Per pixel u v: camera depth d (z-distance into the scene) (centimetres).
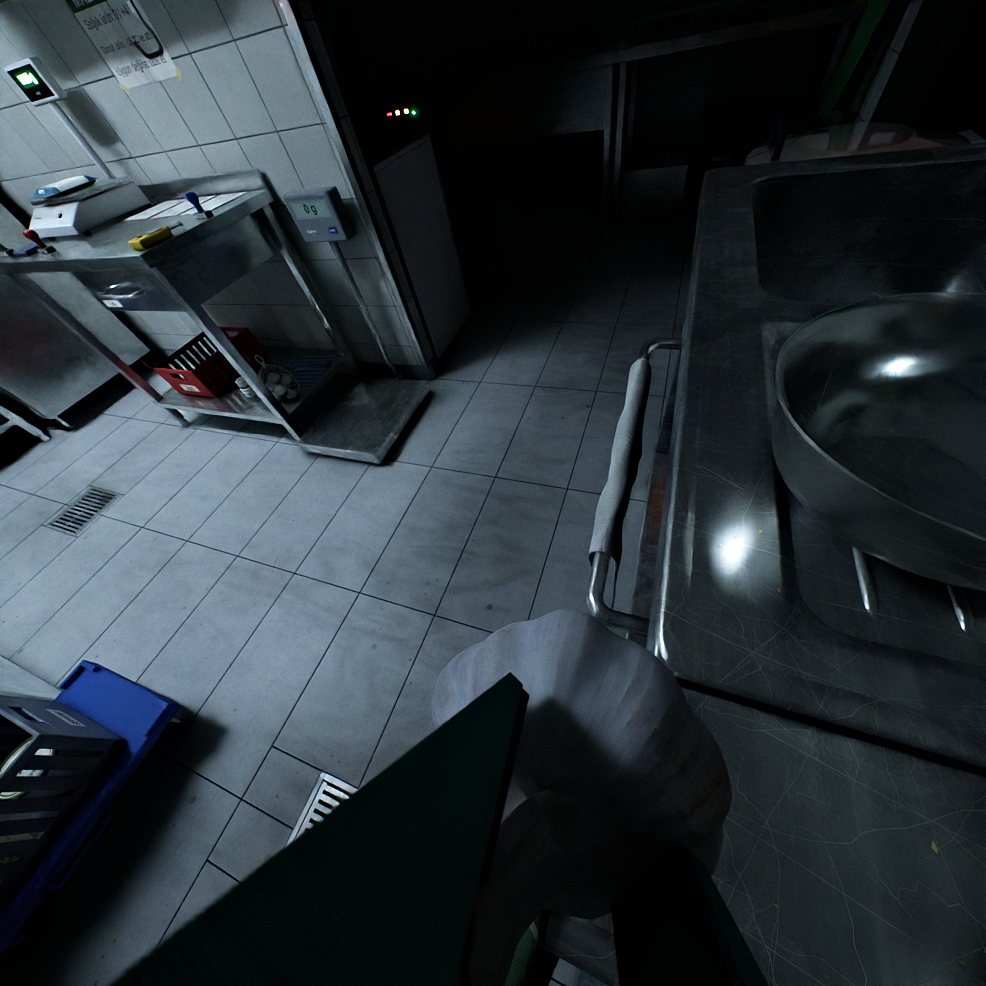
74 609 144.4
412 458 166.1
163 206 151.9
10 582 158.3
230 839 93.4
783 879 15.9
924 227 62.5
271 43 109.8
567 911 6.0
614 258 253.5
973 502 24.5
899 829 16.2
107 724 100.2
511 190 313.4
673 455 31.7
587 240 278.2
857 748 18.0
